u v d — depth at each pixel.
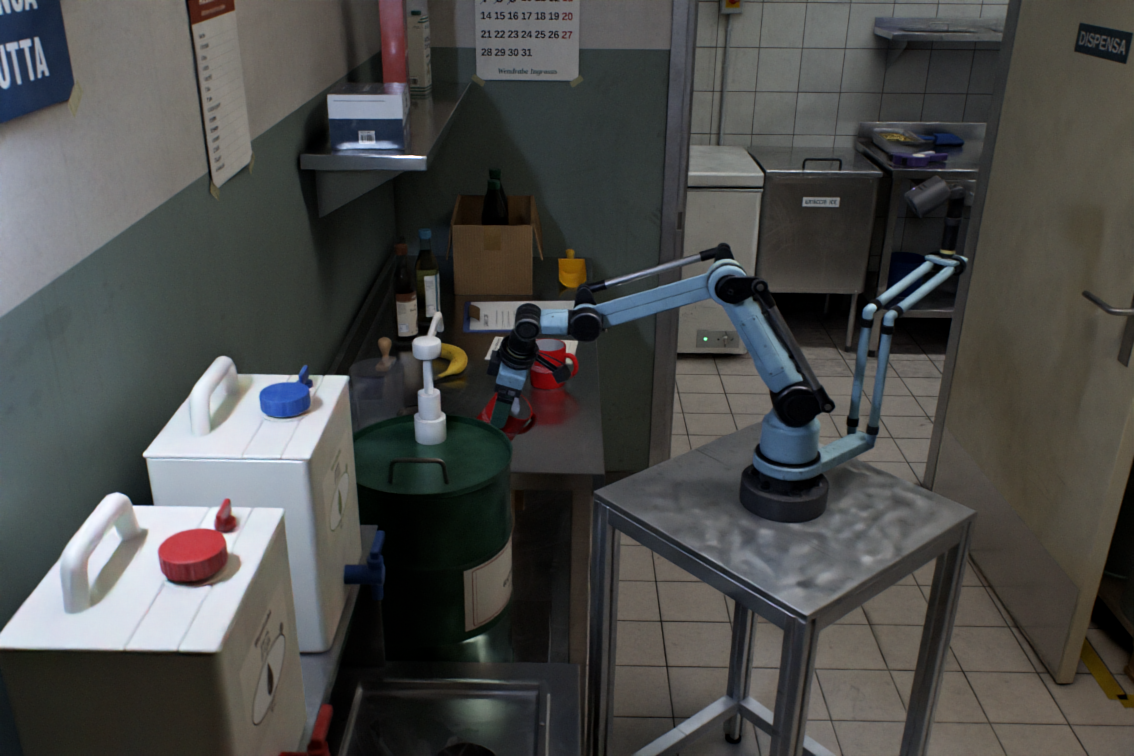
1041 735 2.609
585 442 2.120
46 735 0.906
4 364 0.999
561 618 2.668
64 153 1.113
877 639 2.952
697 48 4.890
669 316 3.382
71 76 1.115
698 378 4.614
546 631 2.009
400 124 2.091
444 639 1.731
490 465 1.719
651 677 2.797
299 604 1.258
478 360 2.507
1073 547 2.691
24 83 1.018
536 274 3.112
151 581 0.952
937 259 2.019
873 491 1.970
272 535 1.027
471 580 1.707
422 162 2.059
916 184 4.842
